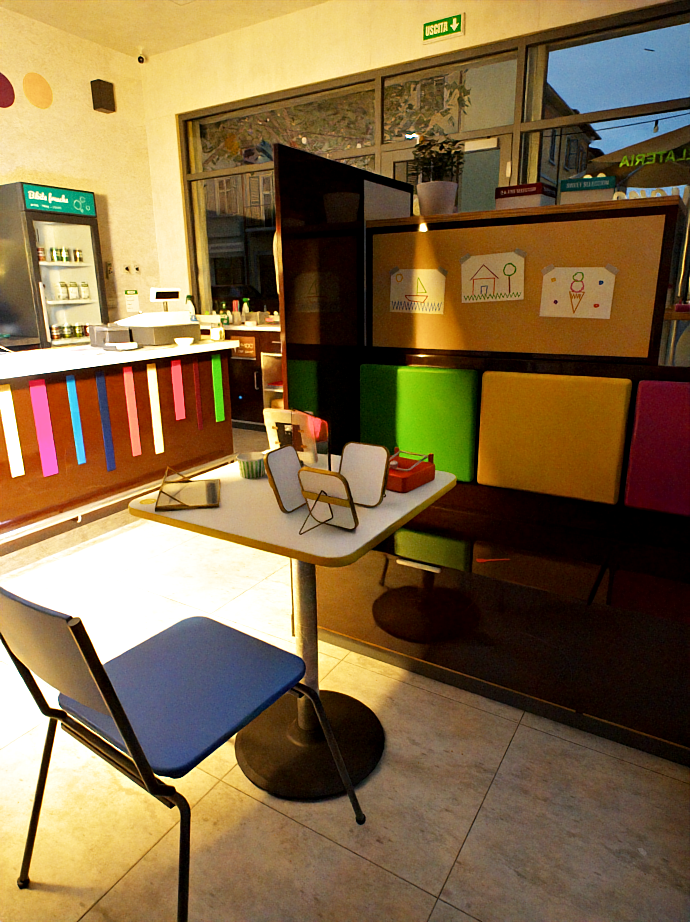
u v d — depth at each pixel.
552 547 1.856
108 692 0.864
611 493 1.874
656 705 1.530
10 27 4.478
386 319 2.217
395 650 1.934
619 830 1.380
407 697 1.839
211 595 2.474
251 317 5.190
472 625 1.760
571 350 1.904
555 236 1.848
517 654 1.705
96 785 1.530
